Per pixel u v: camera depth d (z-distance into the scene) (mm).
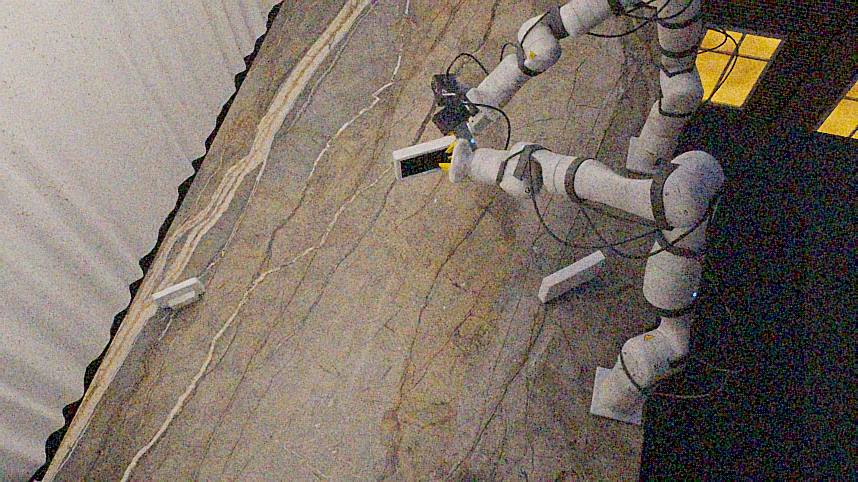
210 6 1822
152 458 1523
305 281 1729
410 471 1506
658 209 1011
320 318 1681
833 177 2758
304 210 1829
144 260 1960
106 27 1406
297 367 1621
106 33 1415
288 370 1618
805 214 2677
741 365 2387
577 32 1347
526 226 1801
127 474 1507
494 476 1500
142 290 1720
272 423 1559
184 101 1782
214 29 1855
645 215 1046
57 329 1468
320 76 2054
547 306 1692
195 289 1673
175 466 1515
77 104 1379
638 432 1543
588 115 1976
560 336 1654
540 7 2186
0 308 1300
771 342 2426
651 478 2209
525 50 1386
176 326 1673
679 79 1595
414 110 1989
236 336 1660
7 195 1233
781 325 2457
